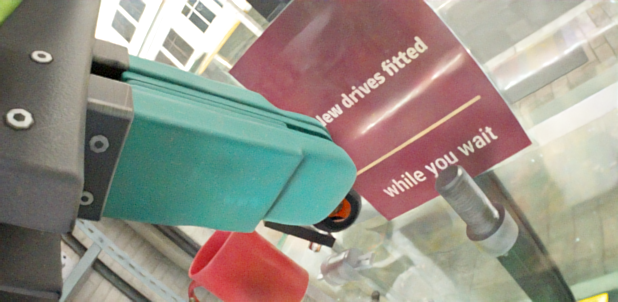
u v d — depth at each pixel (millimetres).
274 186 96
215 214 94
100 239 893
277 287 343
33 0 58
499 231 197
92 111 60
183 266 1397
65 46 52
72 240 1185
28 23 50
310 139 107
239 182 90
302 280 364
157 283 946
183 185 82
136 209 80
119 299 1221
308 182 107
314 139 109
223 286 331
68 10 64
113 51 80
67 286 783
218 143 80
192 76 97
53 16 58
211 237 399
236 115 94
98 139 64
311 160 102
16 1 55
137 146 71
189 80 93
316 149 104
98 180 69
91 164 66
